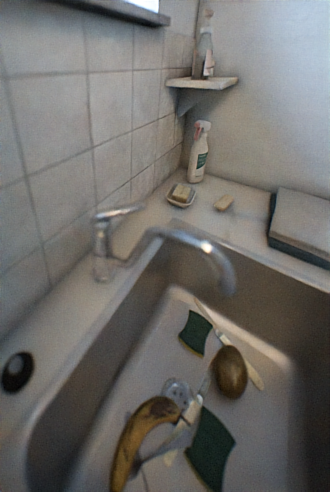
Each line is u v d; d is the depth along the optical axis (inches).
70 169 15.83
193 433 16.84
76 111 14.91
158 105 25.03
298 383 19.26
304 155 26.61
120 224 24.41
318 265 19.21
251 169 30.98
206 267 23.96
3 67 10.39
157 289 24.50
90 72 15.08
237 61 27.67
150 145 25.92
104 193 20.30
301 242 19.62
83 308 16.08
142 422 16.45
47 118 13.13
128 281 18.01
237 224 24.36
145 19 17.06
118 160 20.89
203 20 28.49
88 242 20.13
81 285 17.74
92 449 16.10
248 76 27.47
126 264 15.66
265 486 14.73
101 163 18.76
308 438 16.15
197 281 25.43
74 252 18.73
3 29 9.99
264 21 24.75
